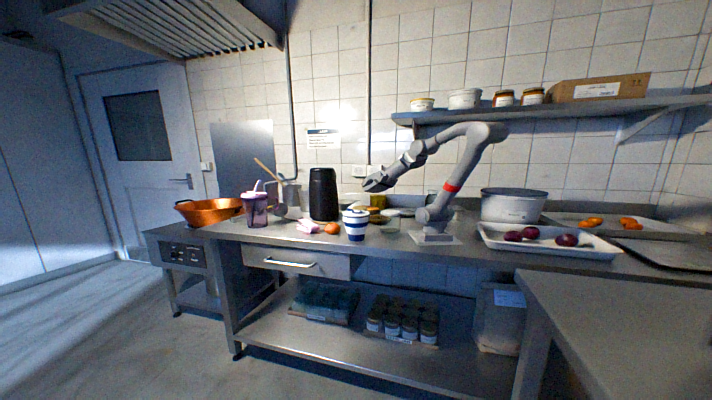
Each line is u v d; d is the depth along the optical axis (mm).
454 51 1129
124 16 1114
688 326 392
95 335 1311
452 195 722
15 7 1913
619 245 748
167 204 1962
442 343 1032
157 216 2033
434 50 1151
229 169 1675
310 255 839
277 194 1608
